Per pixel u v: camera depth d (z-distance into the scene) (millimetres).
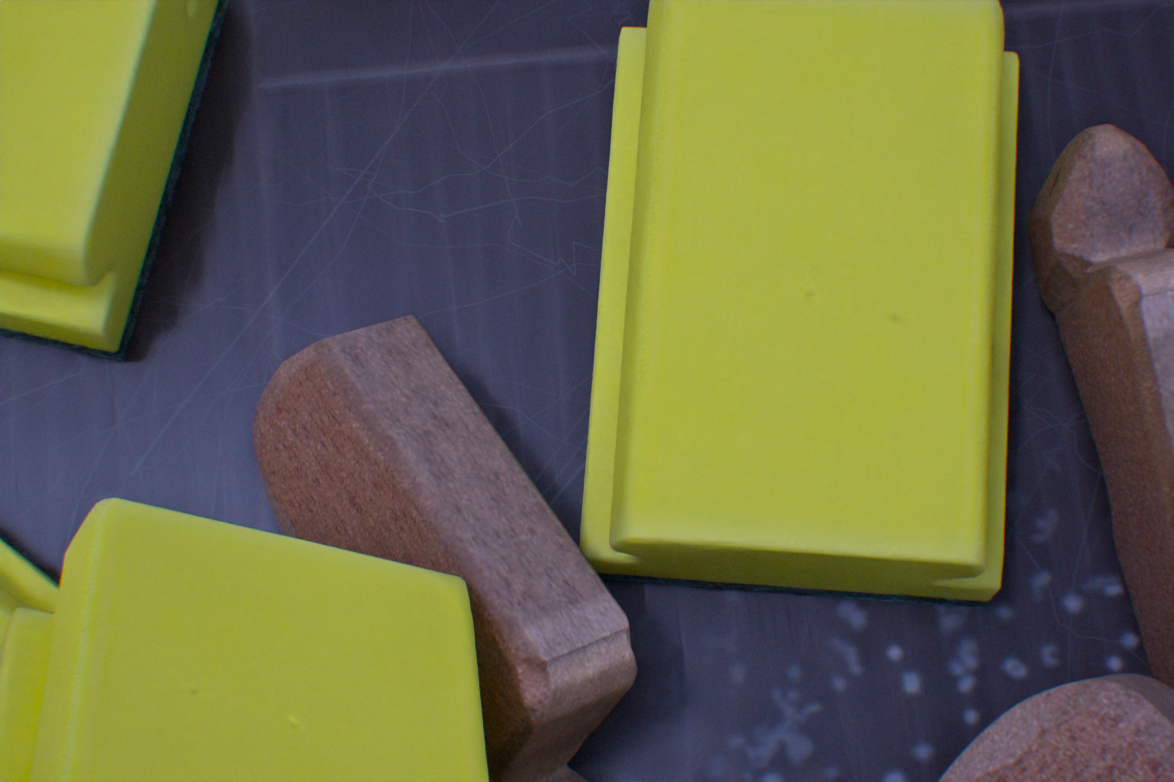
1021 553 384
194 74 398
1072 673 379
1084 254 371
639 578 379
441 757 292
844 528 343
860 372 349
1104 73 405
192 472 388
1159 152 402
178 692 285
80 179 358
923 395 348
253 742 282
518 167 402
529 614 333
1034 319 394
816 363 350
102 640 288
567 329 394
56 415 391
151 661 288
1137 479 355
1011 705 378
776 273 353
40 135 360
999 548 365
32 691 309
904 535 343
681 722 377
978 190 356
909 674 379
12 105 361
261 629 301
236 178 401
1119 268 346
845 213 355
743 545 343
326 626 307
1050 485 387
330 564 319
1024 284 396
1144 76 405
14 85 362
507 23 408
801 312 352
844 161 358
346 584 316
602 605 339
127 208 375
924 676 379
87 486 388
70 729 273
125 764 270
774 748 376
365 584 318
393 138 403
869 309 352
